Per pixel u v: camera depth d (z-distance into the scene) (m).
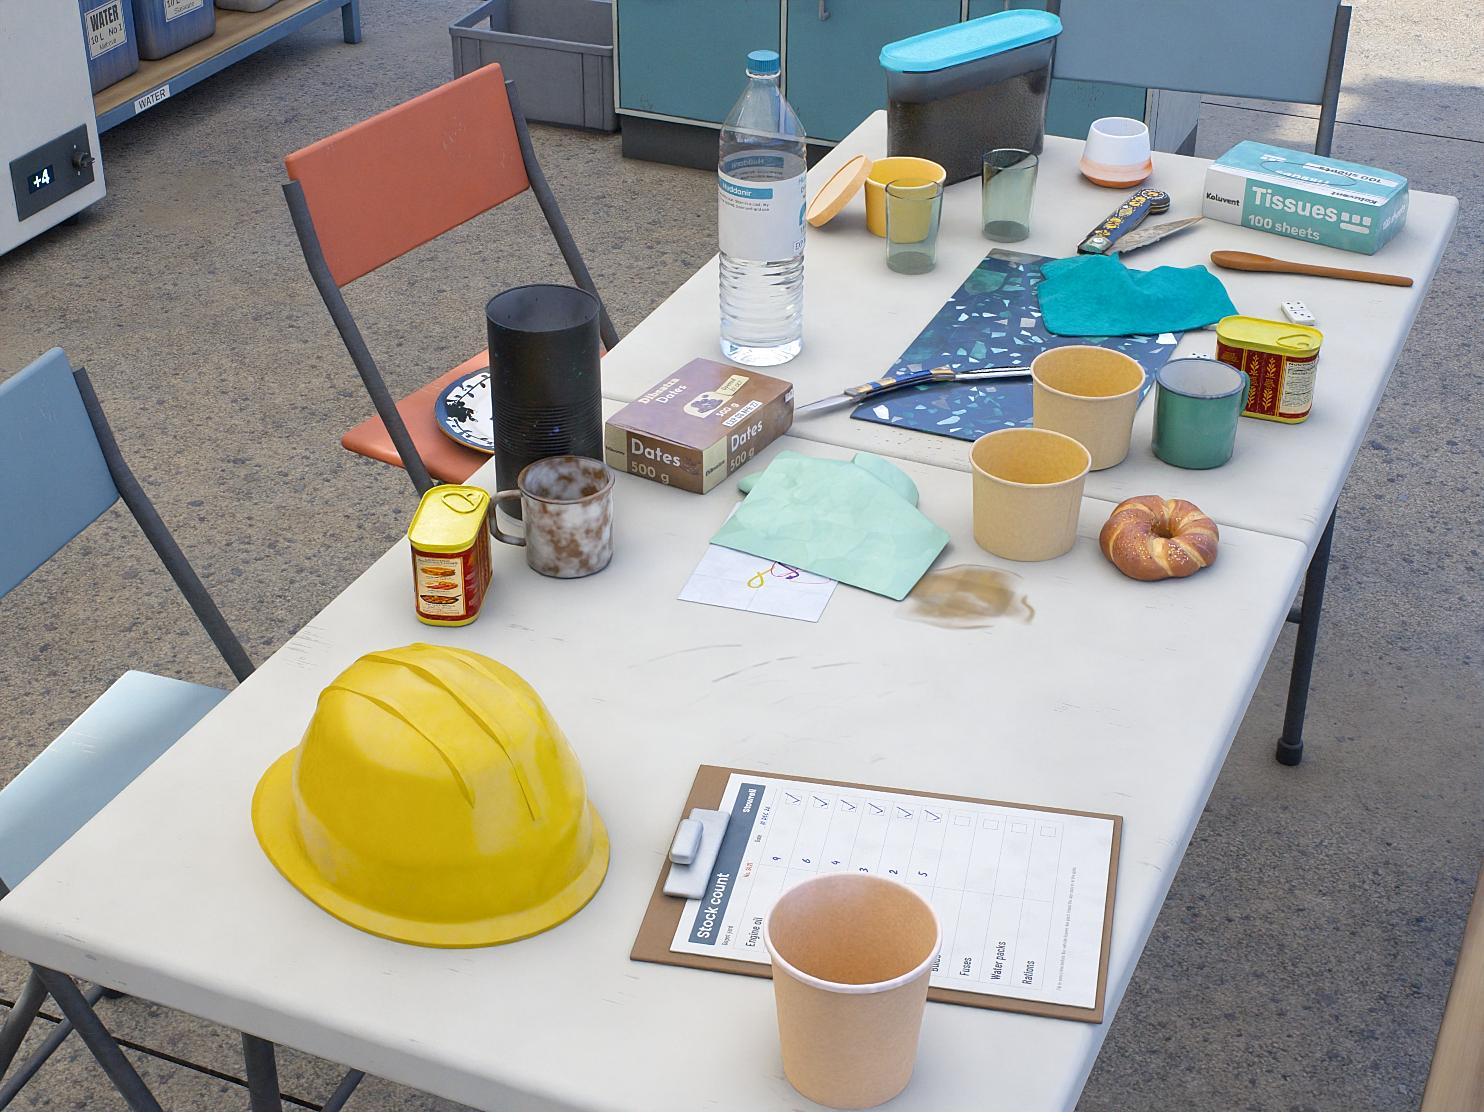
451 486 2.003
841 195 2.649
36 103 4.368
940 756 1.803
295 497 3.665
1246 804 2.982
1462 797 2.996
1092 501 2.151
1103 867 1.676
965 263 2.621
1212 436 2.183
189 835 1.714
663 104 4.805
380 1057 1.541
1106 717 1.849
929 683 1.890
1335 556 3.519
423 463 2.778
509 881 1.603
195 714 2.331
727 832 1.710
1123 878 1.674
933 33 2.795
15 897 1.651
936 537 2.062
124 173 4.849
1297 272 2.593
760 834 1.708
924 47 2.759
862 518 2.070
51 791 2.220
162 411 3.918
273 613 3.369
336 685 1.655
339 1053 1.557
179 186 4.788
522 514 2.026
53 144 4.432
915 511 2.079
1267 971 2.704
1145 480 2.186
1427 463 3.775
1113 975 1.587
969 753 1.806
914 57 2.728
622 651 1.929
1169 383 2.232
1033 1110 1.473
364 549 3.527
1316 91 3.299
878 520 2.067
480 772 1.587
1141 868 1.684
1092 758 1.801
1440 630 3.341
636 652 1.928
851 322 2.485
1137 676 1.900
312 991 1.567
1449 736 3.114
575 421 2.054
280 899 1.651
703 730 1.832
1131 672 1.905
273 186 4.790
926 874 1.668
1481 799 2.993
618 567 2.046
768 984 1.575
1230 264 2.595
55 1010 2.640
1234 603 1.998
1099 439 2.177
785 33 4.616
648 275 4.409
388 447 2.823
